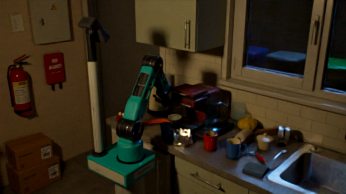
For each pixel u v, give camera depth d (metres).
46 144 3.068
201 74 2.454
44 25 2.983
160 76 1.941
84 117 3.645
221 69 2.329
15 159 2.903
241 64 2.247
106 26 3.287
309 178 1.917
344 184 1.790
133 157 1.778
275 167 1.740
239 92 2.260
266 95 2.091
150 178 2.159
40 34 2.974
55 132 3.418
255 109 2.205
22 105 2.922
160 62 1.867
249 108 2.235
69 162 3.560
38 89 3.178
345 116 1.820
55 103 3.345
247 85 2.197
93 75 1.720
